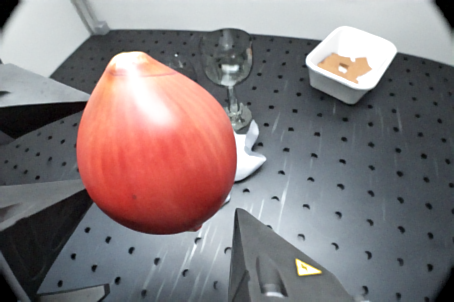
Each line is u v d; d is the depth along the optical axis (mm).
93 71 647
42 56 638
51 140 514
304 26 574
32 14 561
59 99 109
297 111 471
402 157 381
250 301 52
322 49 481
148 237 363
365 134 417
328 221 342
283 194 375
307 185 378
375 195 353
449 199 328
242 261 72
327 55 505
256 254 74
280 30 606
